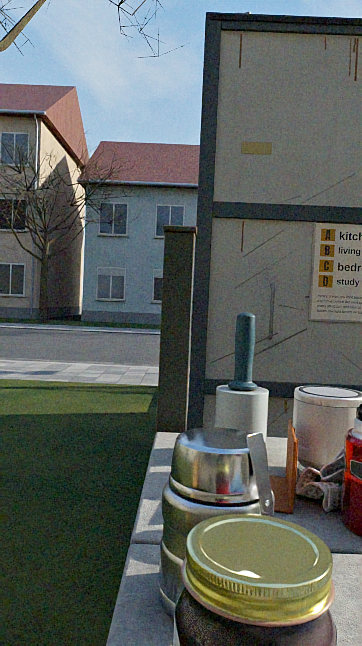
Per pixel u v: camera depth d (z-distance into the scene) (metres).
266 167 1.830
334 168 1.828
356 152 1.825
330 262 1.837
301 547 0.243
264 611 0.207
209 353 1.861
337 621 0.391
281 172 1.831
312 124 1.822
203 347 1.846
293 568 0.223
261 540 0.248
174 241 0.942
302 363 1.859
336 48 1.810
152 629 0.371
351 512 0.546
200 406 1.856
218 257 1.846
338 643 0.365
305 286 1.847
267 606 0.207
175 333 0.949
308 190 1.832
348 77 1.814
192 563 0.227
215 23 1.797
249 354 0.795
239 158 1.830
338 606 0.410
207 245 1.831
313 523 0.566
